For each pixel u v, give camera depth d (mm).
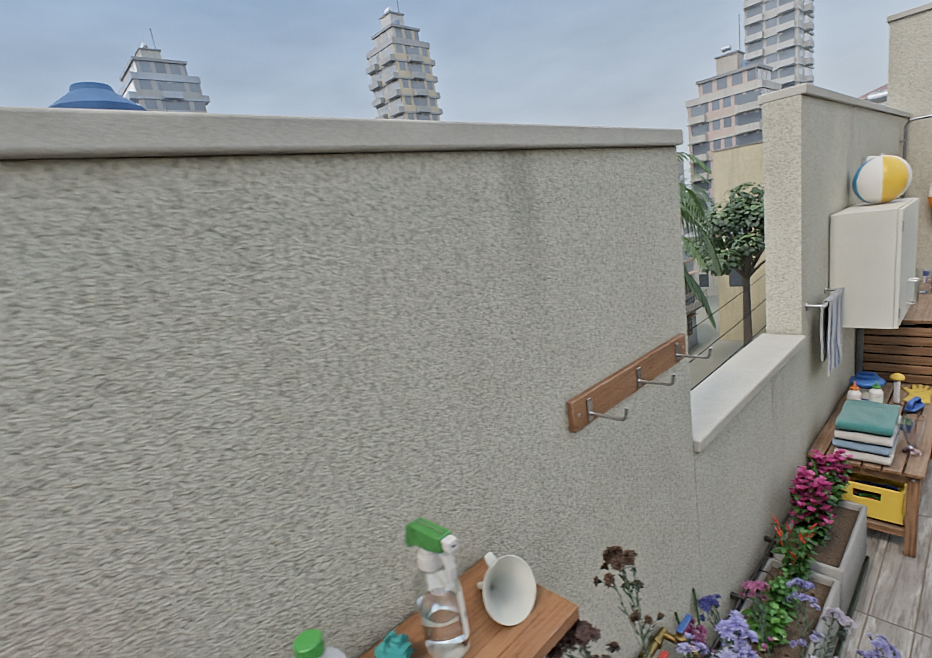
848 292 2610
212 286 552
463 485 843
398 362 734
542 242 952
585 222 1048
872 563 2350
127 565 512
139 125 480
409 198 730
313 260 632
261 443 600
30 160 442
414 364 755
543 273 960
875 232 2466
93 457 487
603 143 1043
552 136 922
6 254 435
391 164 705
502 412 901
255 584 605
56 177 455
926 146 4428
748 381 1895
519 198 898
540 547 1006
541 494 998
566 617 722
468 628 694
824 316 2383
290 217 608
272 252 596
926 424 2624
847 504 2325
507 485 923
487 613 752
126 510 508
